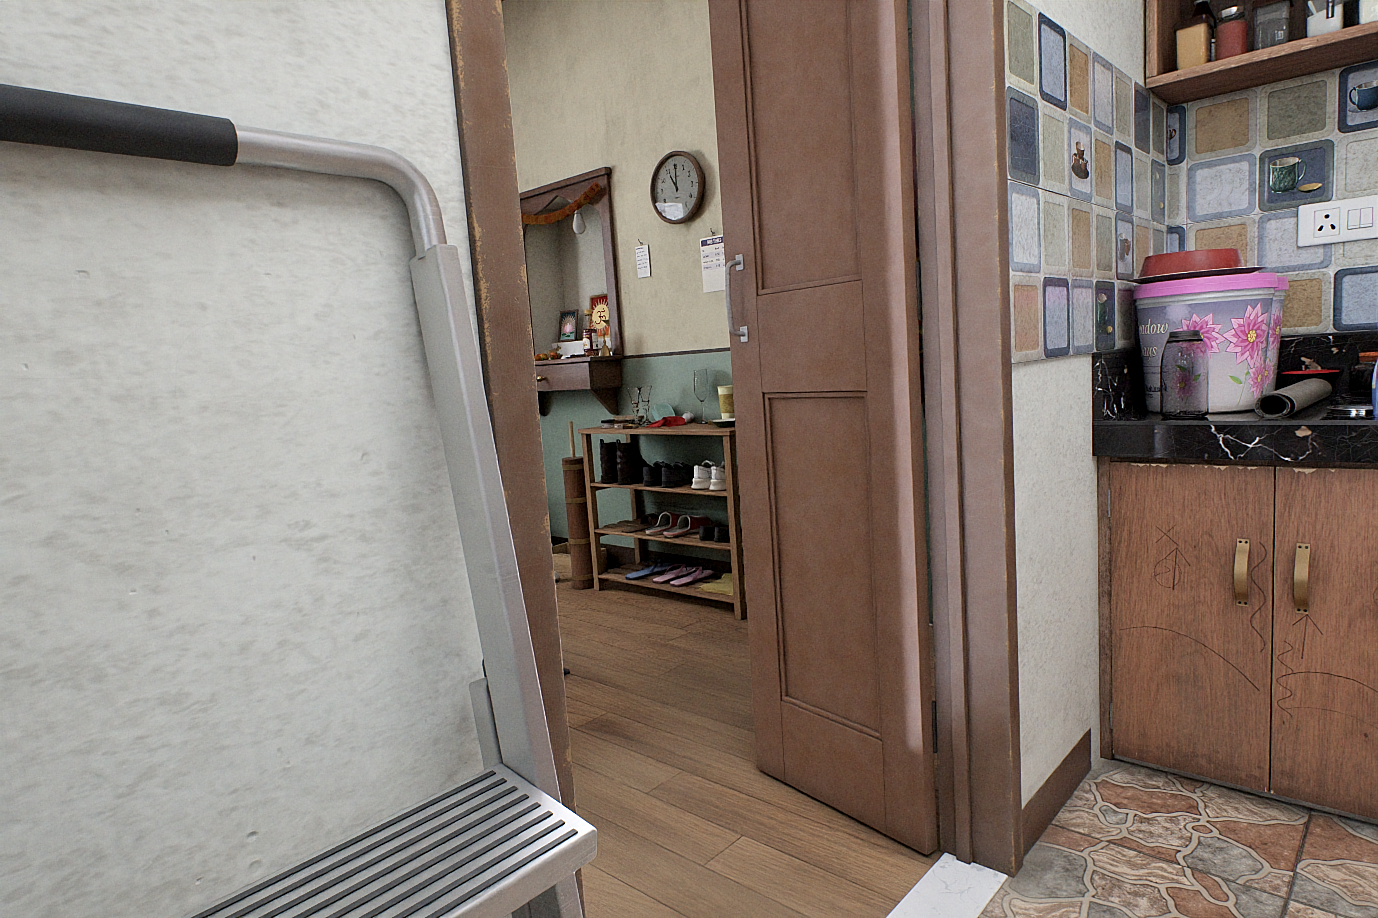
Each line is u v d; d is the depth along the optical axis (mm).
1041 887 1443
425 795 607
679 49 3201
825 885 1490
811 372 1613
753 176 1674
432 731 609
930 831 1545
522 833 515
